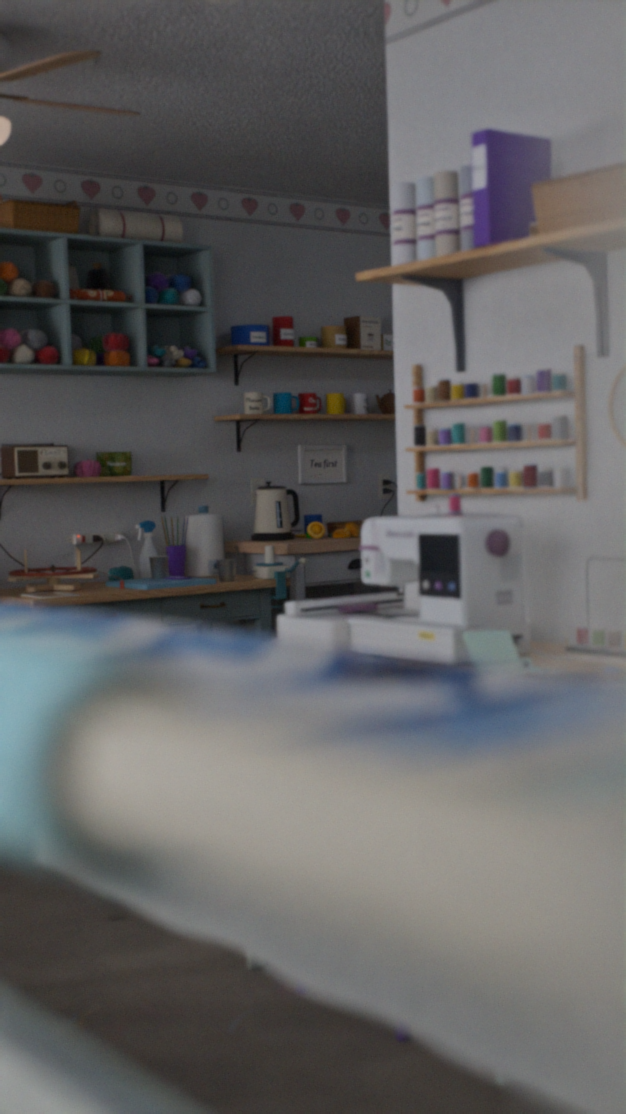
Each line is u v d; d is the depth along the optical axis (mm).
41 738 466
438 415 3500
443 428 3415
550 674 955
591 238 2848
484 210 3002
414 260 3366
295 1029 2947
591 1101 996
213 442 5955
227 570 5358
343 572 5749
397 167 3564
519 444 3193
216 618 5368
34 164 5427
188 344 5779
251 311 6048
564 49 3098
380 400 6332
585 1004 293
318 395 6276
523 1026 1046
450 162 3409
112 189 5631
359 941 1206
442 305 3463
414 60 3489
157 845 432
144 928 3639
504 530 2914
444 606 2922
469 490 3334
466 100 3352
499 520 2940
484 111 3307
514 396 3196
